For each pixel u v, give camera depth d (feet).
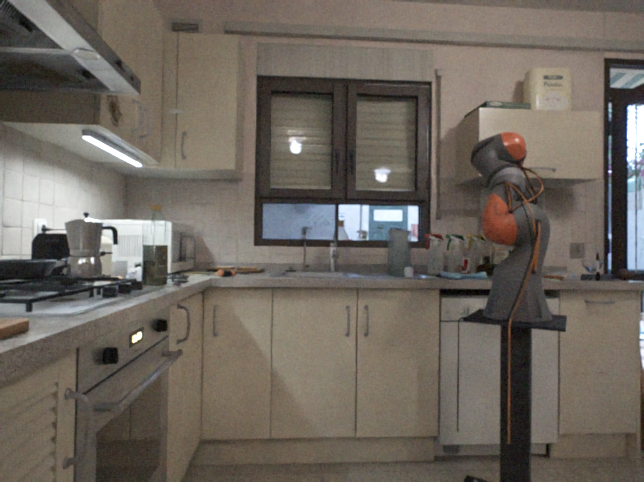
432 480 6.143
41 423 2.297
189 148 7.134
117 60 3.960
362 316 6.453
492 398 6.557
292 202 8.412
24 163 5.015
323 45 8.430
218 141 7.167
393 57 8.504
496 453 6.868
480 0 8.468
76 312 2.742
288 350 6.371
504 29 8.676
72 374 2.583
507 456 5.114
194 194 8.194
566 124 7.575
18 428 2.094
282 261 8.284
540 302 4.947
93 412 2.851
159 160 6.684
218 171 7.360
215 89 7.179
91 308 2.934
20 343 1.923
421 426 6.484
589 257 8.697
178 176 7.945
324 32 8.262
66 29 3.216
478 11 8.646
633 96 8.177
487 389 6.554
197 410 6.036
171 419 4.732
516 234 5.034
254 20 8.344
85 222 3.940
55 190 5.675
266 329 6.355
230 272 6.470
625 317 6.727
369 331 6.456
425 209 8.586
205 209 8.203
